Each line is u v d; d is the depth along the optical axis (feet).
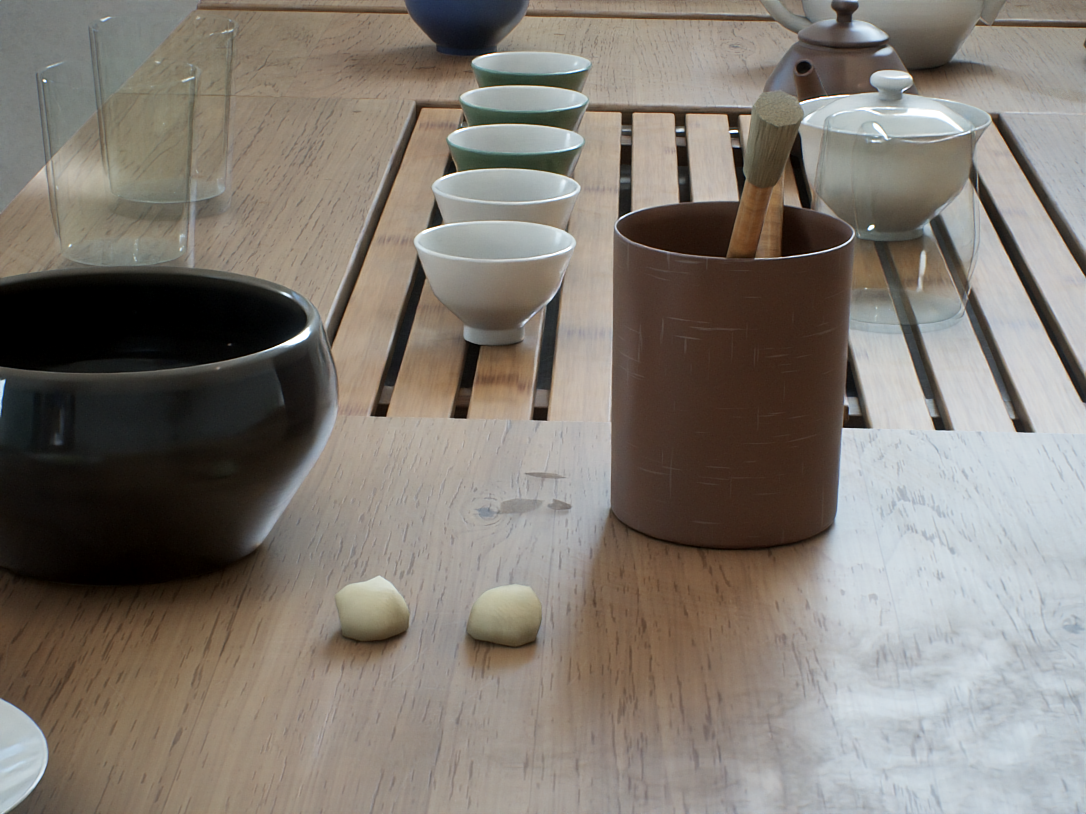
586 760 2.475
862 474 3.237
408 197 4.591
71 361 3.147
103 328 3.149
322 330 2.930
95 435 2.721
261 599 2.833
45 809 2.364
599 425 3.398
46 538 2.797
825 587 2.889
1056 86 5.532
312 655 2.695
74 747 2.484
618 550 2.984
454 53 5.747
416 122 5.174
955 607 2.841
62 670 2.650
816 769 2.464
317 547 2.979
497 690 2.620
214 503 2.795
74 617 2.778
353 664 2.675
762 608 2.830
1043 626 2.795
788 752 2.497
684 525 2.988
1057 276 4.166
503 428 3.381
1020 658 2.714
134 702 2.581
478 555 2.963
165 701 2.584
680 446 2.962
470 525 3.052
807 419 2.967
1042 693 2.633
